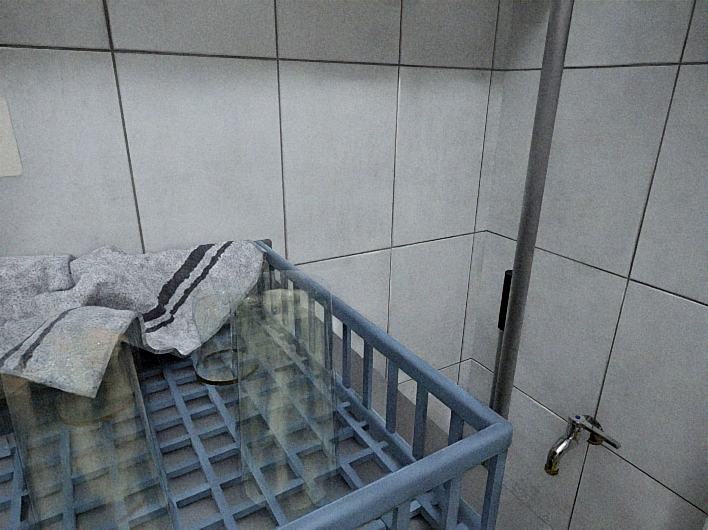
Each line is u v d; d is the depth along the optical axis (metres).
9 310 0.425
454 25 0.761
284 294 0.522
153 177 0.601
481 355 1.032
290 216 0.718
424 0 0.719
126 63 0.548
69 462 0.348
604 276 0.748
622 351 0.744
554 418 0.886
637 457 0.753
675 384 0.682
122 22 0.533
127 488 0.328
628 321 0.727
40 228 0.556
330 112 0.698
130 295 0.466
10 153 0.516
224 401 0.421
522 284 0.588
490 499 0.275
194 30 0.573
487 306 0.989
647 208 0.673
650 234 0.676
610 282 0.741
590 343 0.791
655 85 0.637
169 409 0.423
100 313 0.385
